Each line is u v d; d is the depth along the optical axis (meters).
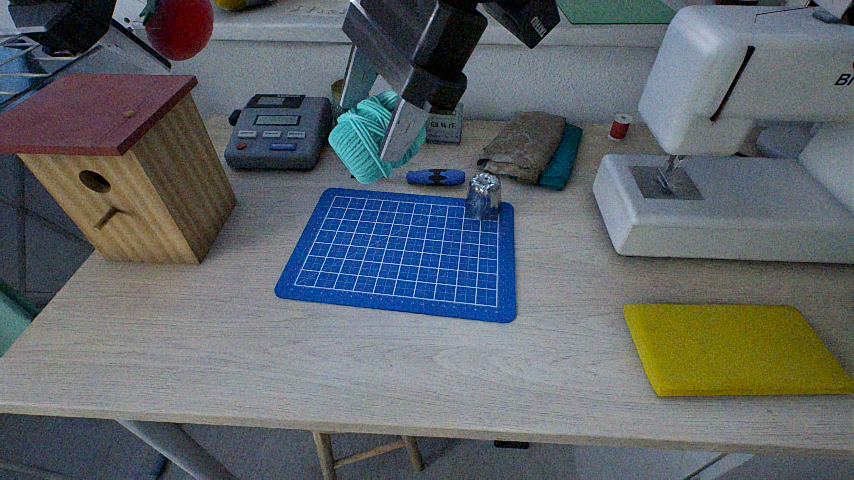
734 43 0.367
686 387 0.406
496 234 0.579
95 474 1.036
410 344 0.457
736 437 0.386
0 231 1.157
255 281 0.522
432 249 0.558
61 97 0.453
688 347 0.436
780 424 0.394
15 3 0.251
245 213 0.616
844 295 0.503
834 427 0.392
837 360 0.442
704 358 0.428
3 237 1.175
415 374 0.432
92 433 1.107
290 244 0.569
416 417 0.400
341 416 0.401
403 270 0.531
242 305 0.496
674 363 0.423
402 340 0.461
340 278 0.522
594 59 0.739
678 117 0.425
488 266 0.536
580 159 0.715
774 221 0.488
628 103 0.793
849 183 0.497
